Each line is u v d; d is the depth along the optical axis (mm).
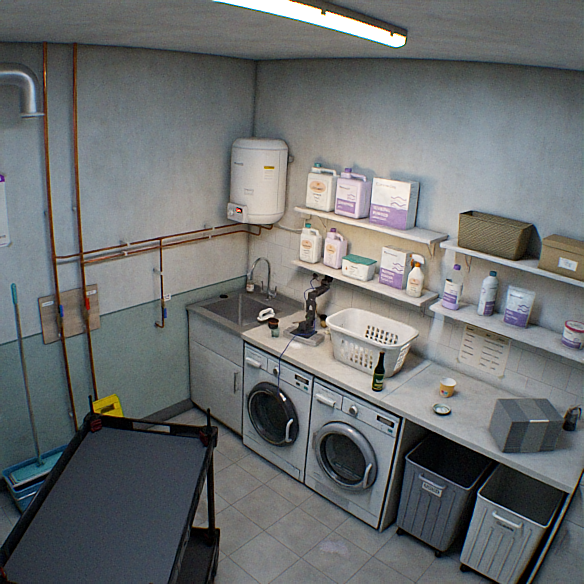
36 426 3008
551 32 1422
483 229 2448
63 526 1655
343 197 3051
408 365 3014
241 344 3372
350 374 2878
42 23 1796
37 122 2495
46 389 3002
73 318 3009
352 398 2792
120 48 2712
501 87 2393
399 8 1449
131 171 3040
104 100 2752
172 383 3817
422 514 2686
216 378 3673
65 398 3127
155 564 1552
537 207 2427
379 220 2920
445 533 2602
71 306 2976
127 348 3408
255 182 3287
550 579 2187
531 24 1370
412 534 2781
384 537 2855
